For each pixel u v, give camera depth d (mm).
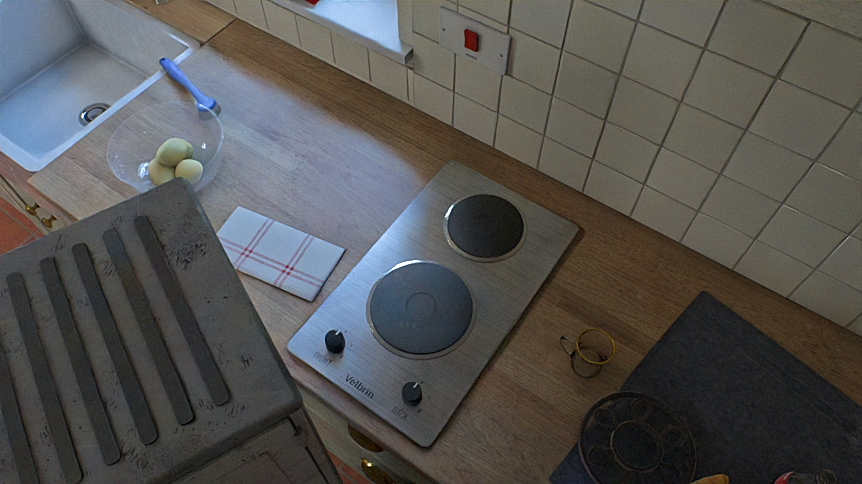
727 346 1090
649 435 1009
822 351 1088
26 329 513
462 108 1307
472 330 1105
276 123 1383
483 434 1016
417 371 1065
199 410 478
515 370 1074
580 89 1085
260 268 1178
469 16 1117
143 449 463
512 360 1084
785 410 1029
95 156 1336
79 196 1279
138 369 496
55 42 1819
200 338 508
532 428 1021
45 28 1774
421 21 1197
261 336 511
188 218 574
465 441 1010
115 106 1429
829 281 1056
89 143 1356
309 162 1323
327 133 1367
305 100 1421
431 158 1327
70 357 500
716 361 1076
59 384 490
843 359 1080
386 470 1434
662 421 1021
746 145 968
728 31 857
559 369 1075
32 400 483
